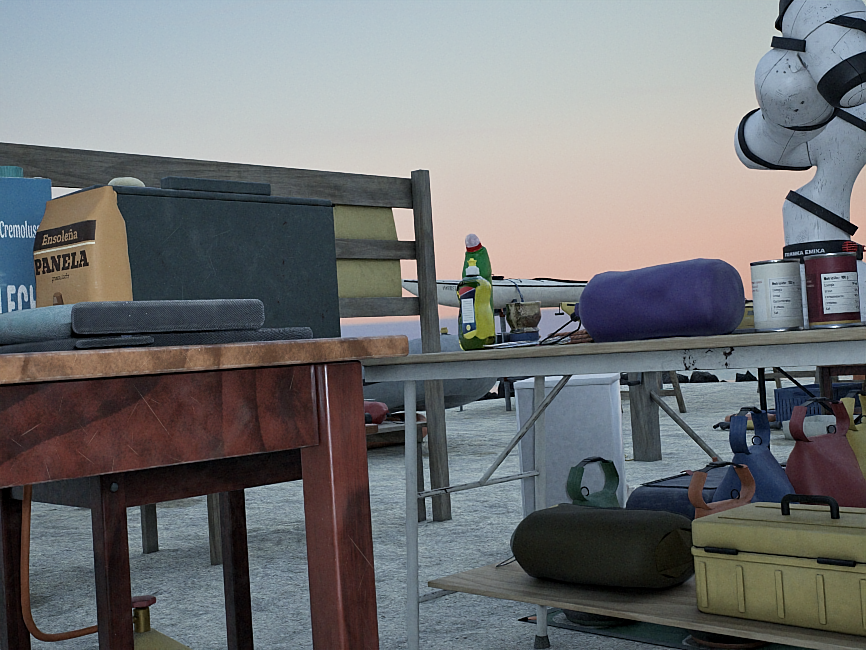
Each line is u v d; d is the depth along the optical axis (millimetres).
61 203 1133
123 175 3712
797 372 12144
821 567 1720
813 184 1855
